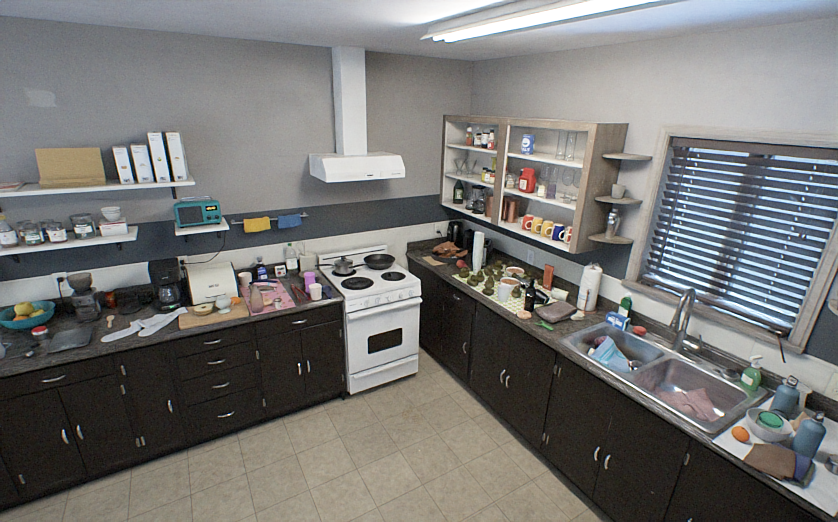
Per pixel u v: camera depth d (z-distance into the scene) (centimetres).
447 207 381.4
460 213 391.6
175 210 251.4
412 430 289.9
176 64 244.4
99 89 230.4
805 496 142.6
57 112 224.6
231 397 265.6
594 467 224.7
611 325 252.7
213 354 250.4
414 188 356.5
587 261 279.6
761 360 200.4
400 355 325.2
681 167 232.3
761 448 160.4
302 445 274.7
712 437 167.7
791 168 184.0
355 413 304.4
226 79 259.8
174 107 250.7
